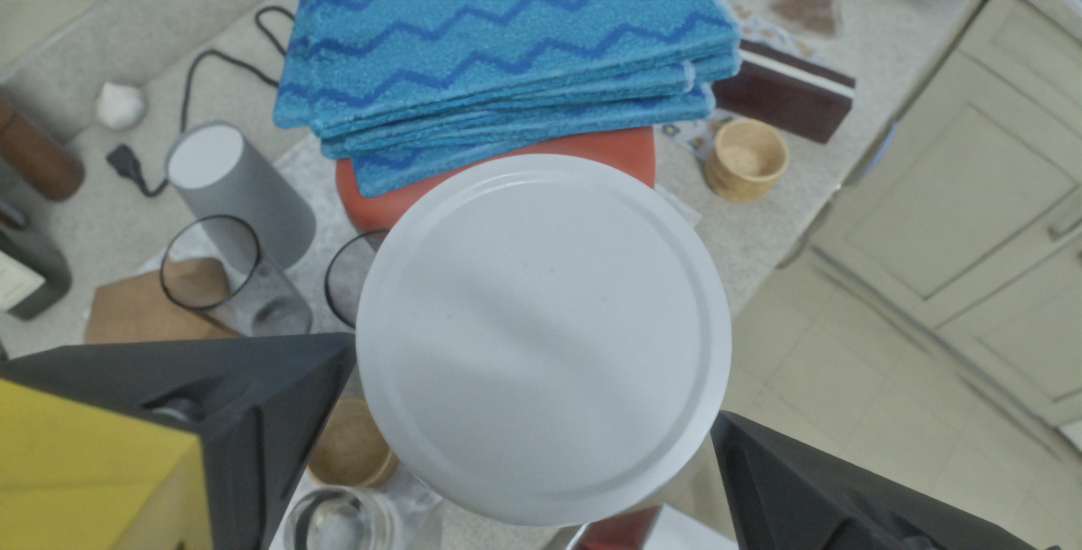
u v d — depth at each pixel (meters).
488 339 0.104
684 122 0.510
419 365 0.103
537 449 0.099
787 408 1.293
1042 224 0.873
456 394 0.102
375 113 0.242
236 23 0.595
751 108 0.497
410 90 0.243
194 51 0.579
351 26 0.263
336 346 0.104
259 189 0.386
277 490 0.080
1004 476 1.193
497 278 0.107
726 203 0.472
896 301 1.279
